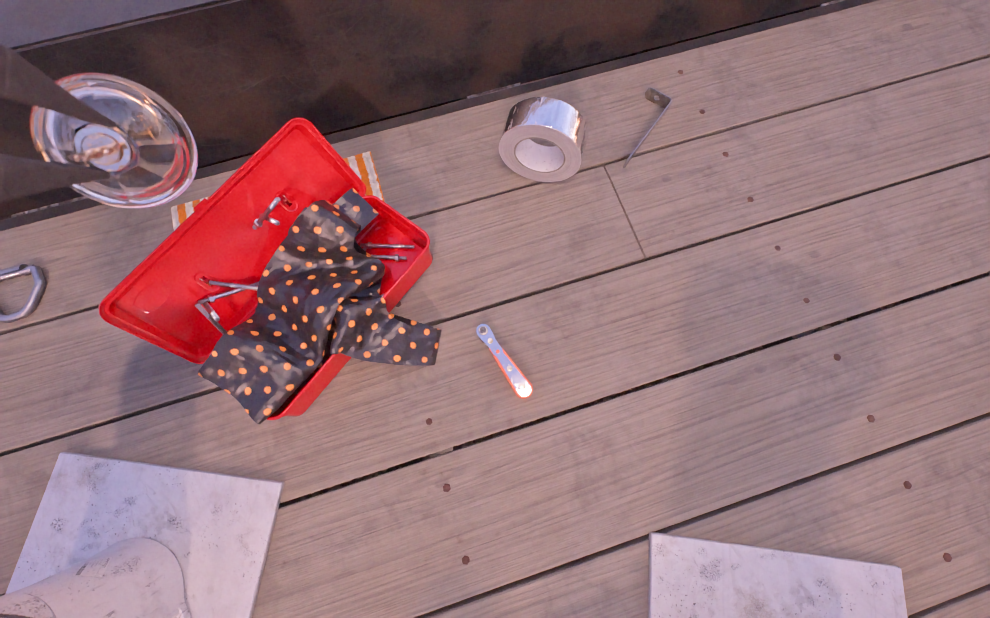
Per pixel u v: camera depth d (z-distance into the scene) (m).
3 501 0.566
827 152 0.711
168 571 0.519
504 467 0.575
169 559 0.529
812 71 0.758
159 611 0.489
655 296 0.641
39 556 0.538
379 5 0.583
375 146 0.720
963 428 0.585
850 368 0.610
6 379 0.612
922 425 0.587
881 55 0.767
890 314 0.632
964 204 0.681
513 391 0.602
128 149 0.305
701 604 0.518
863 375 0.607
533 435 0.586
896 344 0.619
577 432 0.587
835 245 0.662
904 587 0.532
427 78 0.723
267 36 0.576
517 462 0.577
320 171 0.573
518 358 0.616
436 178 0.702
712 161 0.707
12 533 0.555
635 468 0.574
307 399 0.571
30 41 0.504
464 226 0.676
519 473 0.573
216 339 0.555
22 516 0.561
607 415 0.593
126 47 0.536
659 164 0.706
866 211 0.679
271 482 0.561
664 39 0.806
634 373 0.608
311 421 0.593
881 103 0.738
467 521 0.557
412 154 0.715
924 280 0.645
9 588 0.528
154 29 0.526
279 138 0.514
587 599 0.531
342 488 0.570
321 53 0.622
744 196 0.689
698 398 0.599
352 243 0.541
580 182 0.697
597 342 0.622
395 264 0.651
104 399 0.603
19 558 0.537
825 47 0.773
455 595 0.533
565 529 0.553
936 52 0.769
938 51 0.769
